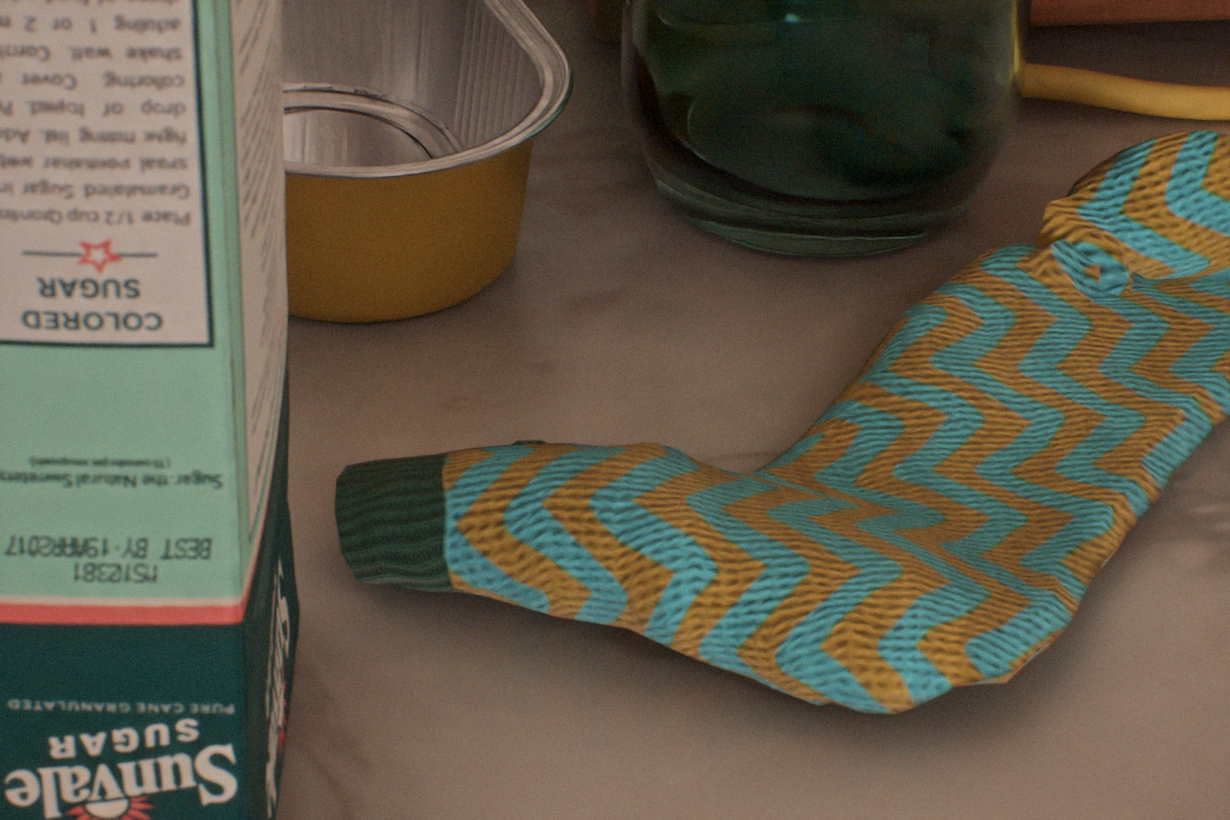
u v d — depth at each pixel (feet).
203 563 1.450
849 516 1.813
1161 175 2.086
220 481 1.427
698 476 1.814
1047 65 2.425
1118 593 1.863
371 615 1.822
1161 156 2.090
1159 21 2.395
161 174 1.344
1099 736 1.752
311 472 1.939
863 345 2.082
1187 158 2.089
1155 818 1.695
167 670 1.481
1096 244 2.078
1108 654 1.814
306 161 2.258
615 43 2.432
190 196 1.351
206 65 1.319
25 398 1.400
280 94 1.518
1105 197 2.089
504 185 2.070
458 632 1.811
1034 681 1.791
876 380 1.968
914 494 1.880
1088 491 1.895
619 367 2.050
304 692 1.761
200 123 1.333
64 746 1.503
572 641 1.807
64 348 1.387
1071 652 1.814
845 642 1.724
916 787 1.710
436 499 1.804
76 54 1.313
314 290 2.058
